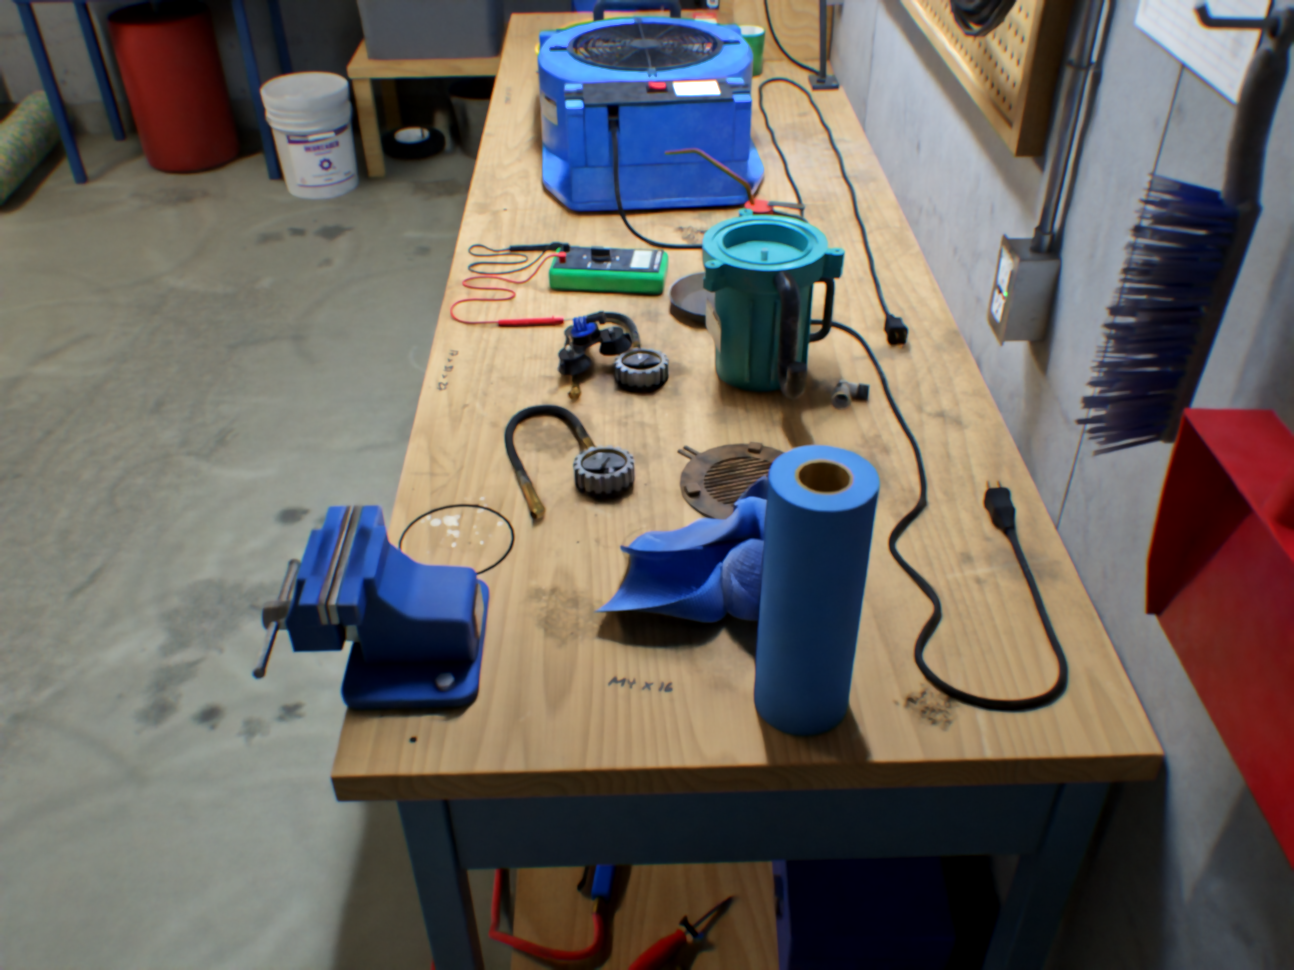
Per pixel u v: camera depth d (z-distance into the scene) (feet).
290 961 6.014
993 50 4.506
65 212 13.618
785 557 3.032
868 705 3.507
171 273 12.320
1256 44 2.782
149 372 10.714
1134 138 3.469
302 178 13.692
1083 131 3.851
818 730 3.403
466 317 5.464
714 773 3.349
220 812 6.767
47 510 9.078
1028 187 4.386
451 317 5.466
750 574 3.695
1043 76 4.054
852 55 7.649
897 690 3.554
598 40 6.826
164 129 14.095
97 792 6.894
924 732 3.420
